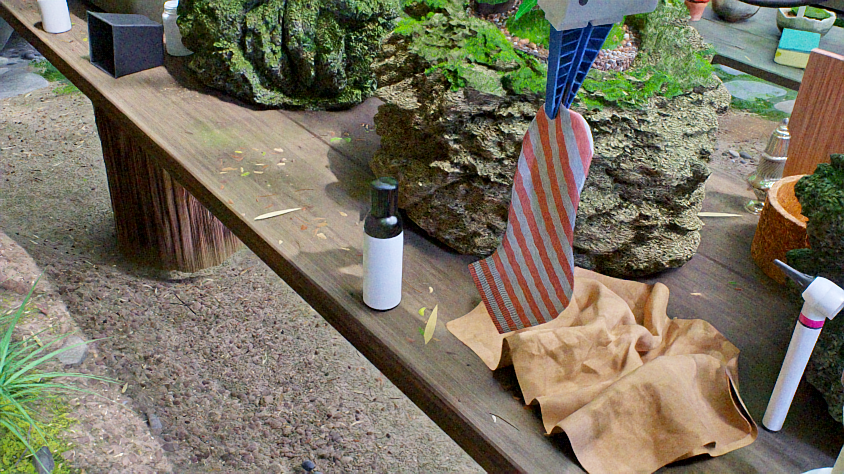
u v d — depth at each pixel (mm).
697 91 875
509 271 734
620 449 701
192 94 1314
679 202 861
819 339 721
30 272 1826
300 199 1052
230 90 1295
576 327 760
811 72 1029
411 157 957
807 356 690
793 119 1066
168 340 1829
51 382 1467
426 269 932
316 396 1729
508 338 752
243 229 1016
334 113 1279
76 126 2740
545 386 759
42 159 2544
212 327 1905
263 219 1008
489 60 862
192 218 1988
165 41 1510
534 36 895
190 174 1104
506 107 852
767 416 735
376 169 1047
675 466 702
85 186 2417
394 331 837
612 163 835
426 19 958
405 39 966
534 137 656
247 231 1008
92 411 1446
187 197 1954
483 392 768
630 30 941
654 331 808
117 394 1532
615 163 835
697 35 934
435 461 1589
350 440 1630
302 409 1700
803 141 1065
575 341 753
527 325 744
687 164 827
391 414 1690
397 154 974
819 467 709
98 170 2501
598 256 892
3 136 2662
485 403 755
